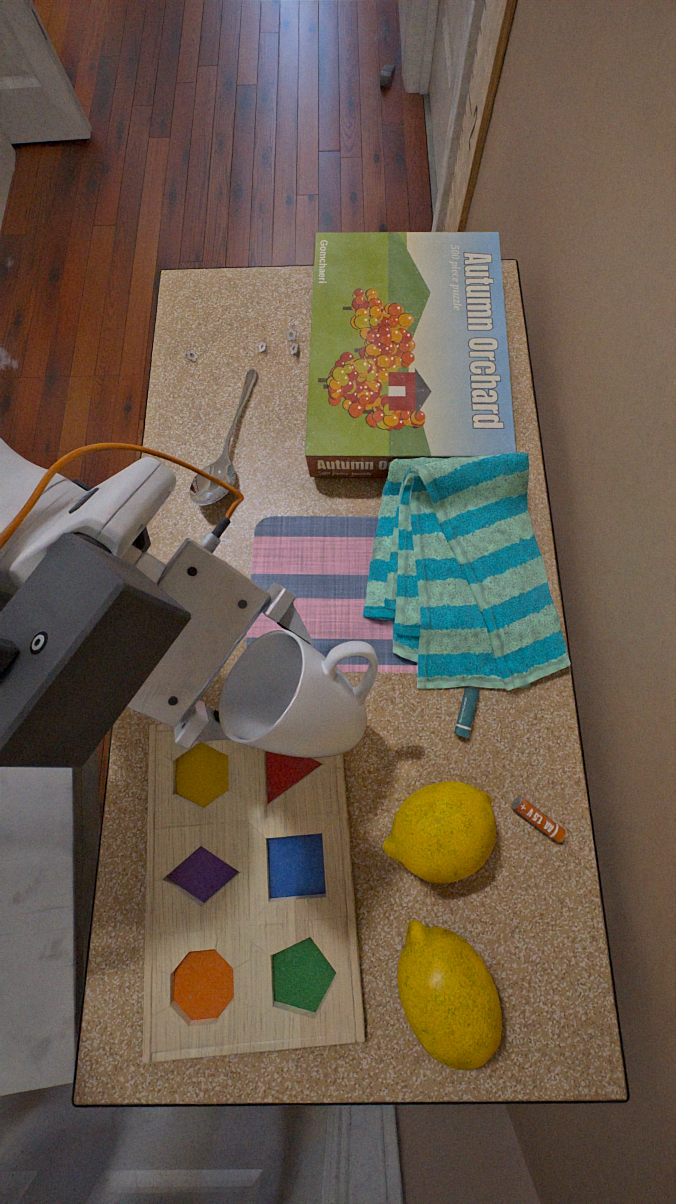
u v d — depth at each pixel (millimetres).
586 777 408
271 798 402
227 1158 742
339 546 463
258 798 396
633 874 378
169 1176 719
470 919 382
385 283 477
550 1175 563
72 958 456
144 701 267
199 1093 356
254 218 1511
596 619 428
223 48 1716
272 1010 358
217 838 389
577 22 440
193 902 378
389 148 1578
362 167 1559
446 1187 620
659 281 331
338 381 449
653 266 337
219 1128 794
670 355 321
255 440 496
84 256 1483
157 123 1625
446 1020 306
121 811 407
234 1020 357
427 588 422
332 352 457
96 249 1490
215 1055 352
